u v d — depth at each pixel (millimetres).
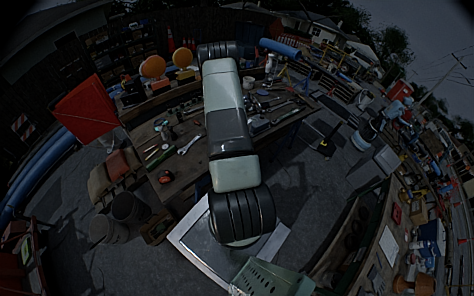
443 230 625
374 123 1785
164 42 2579
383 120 1527
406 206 897
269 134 942
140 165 1371
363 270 613
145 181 1450
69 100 391
